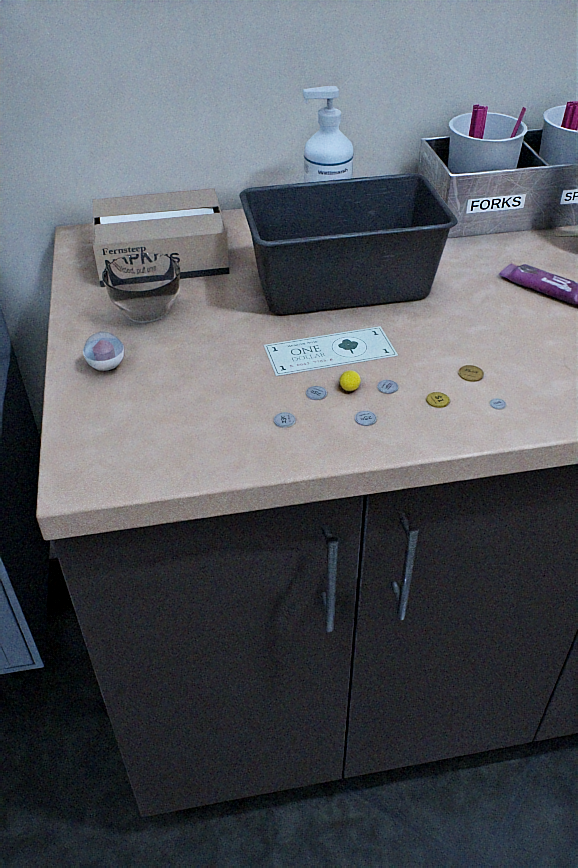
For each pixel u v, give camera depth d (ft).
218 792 4.326
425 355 3.219
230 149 3.991
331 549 2.887
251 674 3.603
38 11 3.431
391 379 3.104
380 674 3.815
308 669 3.665
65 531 2.657
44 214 4.035
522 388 3.054
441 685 3.998
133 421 2.933
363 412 2.949
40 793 4.860
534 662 4.020
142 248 3.542
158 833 4.678
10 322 4.405
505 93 4.063
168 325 3.396
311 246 3.187
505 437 2.847
